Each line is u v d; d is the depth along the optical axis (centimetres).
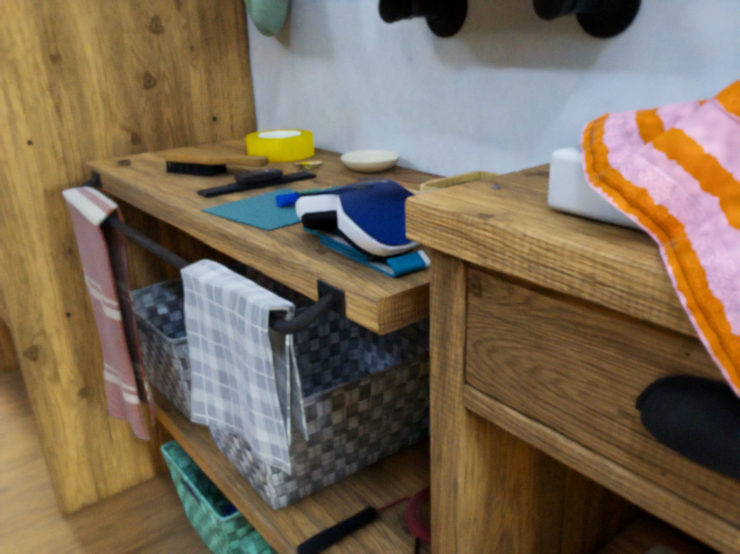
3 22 111.0
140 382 117.1
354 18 110.4
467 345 52.9
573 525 74.2
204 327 74.1
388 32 104.7
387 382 100.7
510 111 89.8
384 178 100.6
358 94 114.8
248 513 99.6
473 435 57.4
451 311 53.1
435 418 58.5
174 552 131.1
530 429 49.7
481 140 95.2
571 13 70.7
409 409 106.7
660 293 36.4
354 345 128.9
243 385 69.6
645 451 42.0
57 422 135.5
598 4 72.2
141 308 133.7
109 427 142.9
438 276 53.2
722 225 35.2
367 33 108.8
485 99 92.7
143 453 149.8
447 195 51.7
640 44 73.2
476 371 52.8
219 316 70.4
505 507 64.0
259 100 142.0
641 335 40.1
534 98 86.2
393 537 91.8
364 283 62.0
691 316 34.1
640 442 42.1
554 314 45.0
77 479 141.6
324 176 104.0
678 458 40.2
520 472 64.0
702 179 36.6
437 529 62.8
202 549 131.6
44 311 127.9
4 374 200.9
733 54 66.0
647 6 71.5
